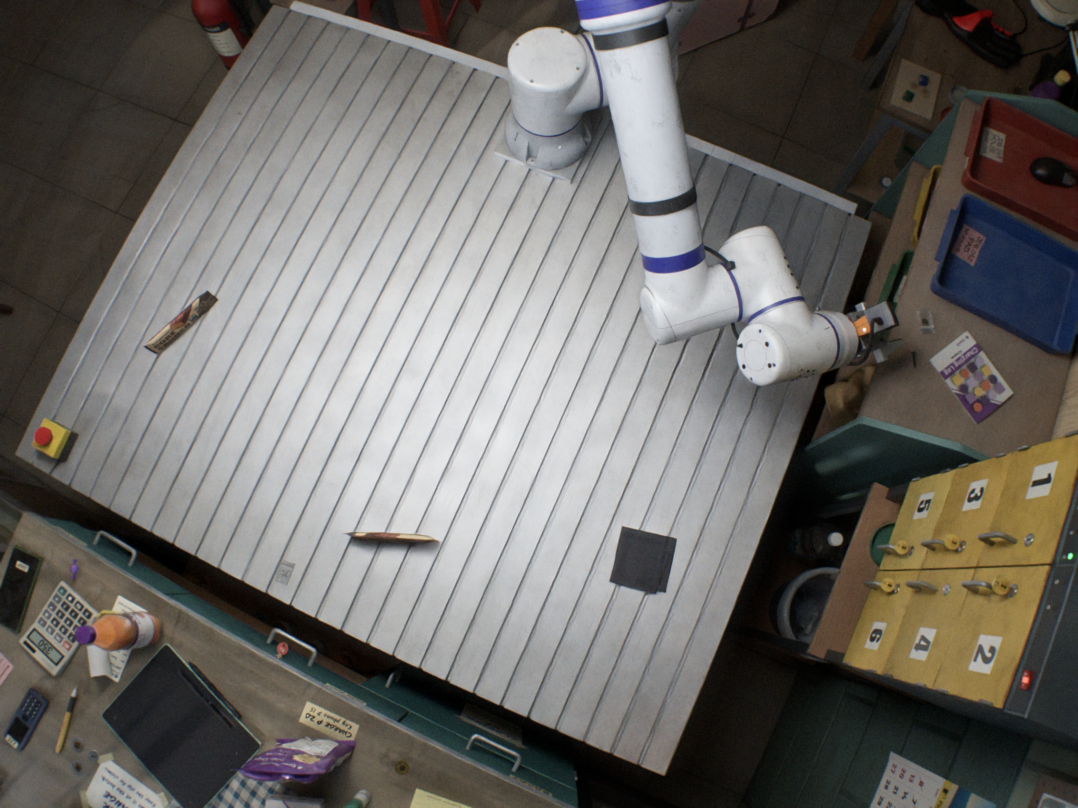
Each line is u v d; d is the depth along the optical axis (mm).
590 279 1692
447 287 1690
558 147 1670
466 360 1667
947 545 1040
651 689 1509
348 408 1634
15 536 1400
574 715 1500
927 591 1085
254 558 1579
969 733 1222
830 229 1716
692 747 2174
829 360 1212
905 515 1295
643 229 1147
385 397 1639
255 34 1843
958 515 1094
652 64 1008
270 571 1562
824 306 1677
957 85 1775
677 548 1569
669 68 1029
